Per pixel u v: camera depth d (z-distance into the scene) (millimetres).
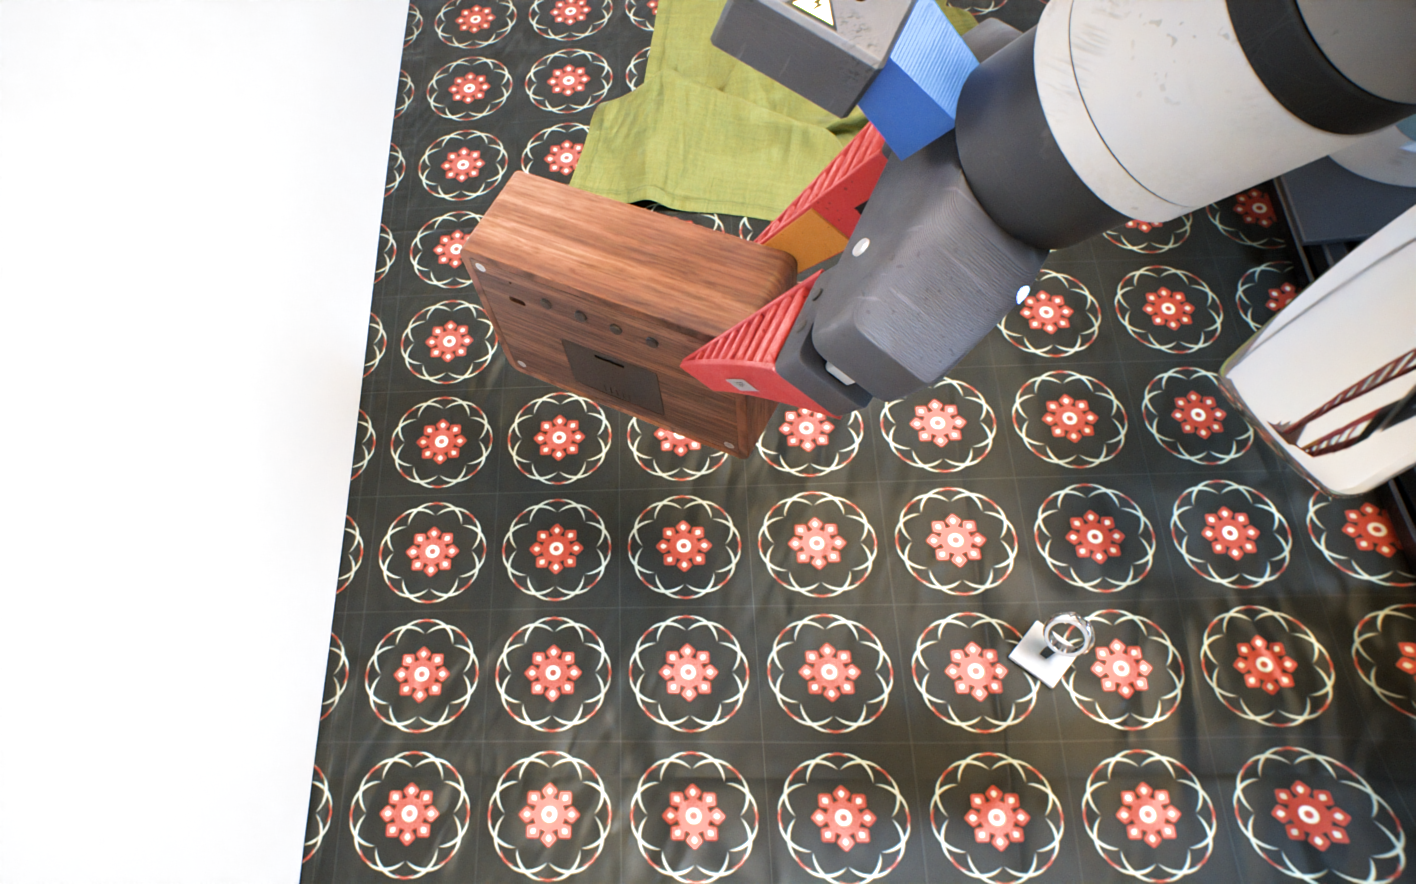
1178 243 671
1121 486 603
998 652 571
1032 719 553
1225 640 557
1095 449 615
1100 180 212
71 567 357
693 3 817
